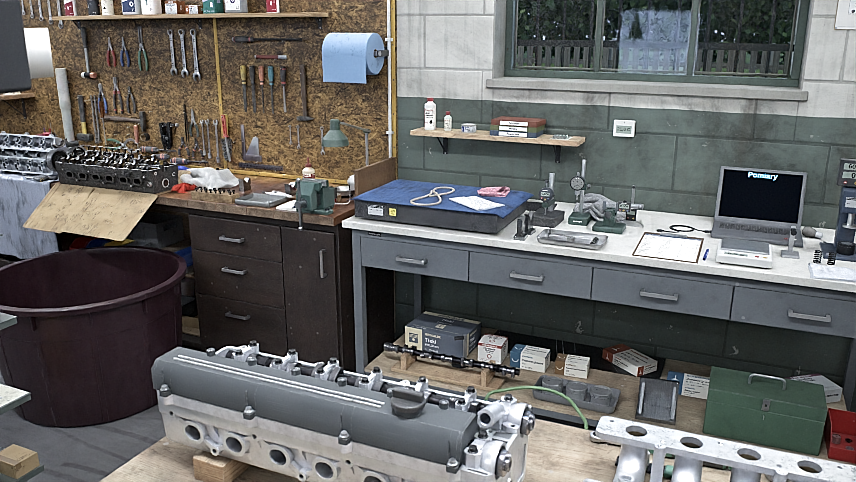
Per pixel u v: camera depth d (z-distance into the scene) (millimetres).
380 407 1140
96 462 2871
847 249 2530
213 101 4011
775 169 2964
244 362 1291
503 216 2757
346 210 3267
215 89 3984
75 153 3867
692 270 2481
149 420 3186
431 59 3447
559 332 3555
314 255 3281
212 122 4052
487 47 3321
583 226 2941
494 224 2780
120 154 4403
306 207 3138
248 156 4008
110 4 4024
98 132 4411
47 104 4552
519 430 1179
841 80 2782
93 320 2970
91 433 3077
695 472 1217
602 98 3173
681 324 3296
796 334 3101
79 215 3563
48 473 2794
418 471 1110
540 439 1454
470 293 3699
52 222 3605
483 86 3378
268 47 3773
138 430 3105
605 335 3461
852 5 2696
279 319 3467
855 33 2719
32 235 3997
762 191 2910
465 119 3459
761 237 2730
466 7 3311
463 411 1129
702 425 2747
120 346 3070
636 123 3142
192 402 1273
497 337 3315
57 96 4497
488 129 3425
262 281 3447
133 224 3417
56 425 3105
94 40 4250
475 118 3437
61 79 4356
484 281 2852
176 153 4220
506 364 3249
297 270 3343
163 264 3646
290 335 3465
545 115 3296
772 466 1159
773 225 2890
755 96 2902
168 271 3627
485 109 3404
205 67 3972
